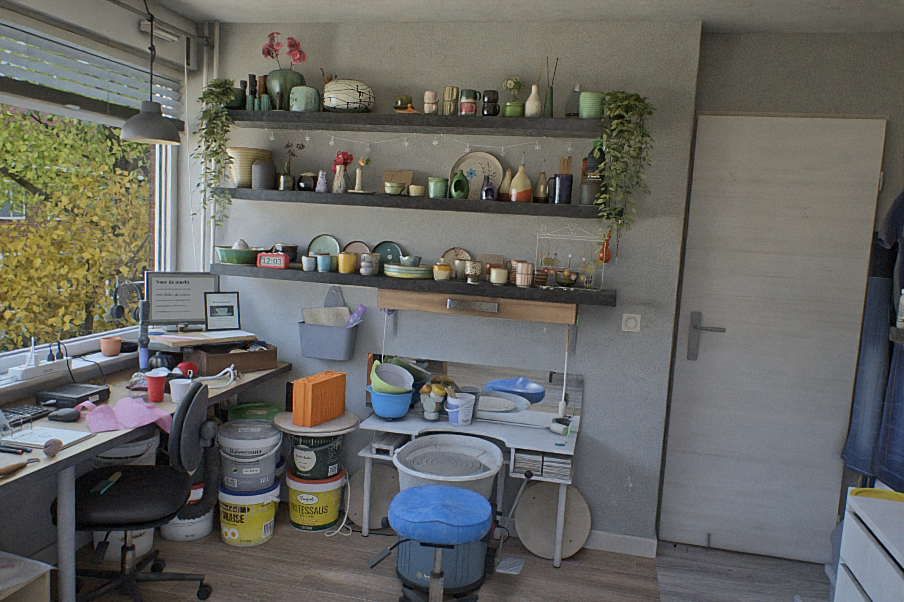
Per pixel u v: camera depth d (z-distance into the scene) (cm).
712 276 326.8
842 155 309.7
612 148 283.6
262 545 318.5
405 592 268.4
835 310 316.6
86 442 226.1
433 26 327.4
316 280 325.1
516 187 301.8
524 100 321.6
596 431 329.4
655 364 320.3
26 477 197.7
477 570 285.5
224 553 309.2
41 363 272.9
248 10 325.6
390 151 338.0
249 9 323.9
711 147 321.3
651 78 308.5
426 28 328.2
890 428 271.5
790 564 329.7
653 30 306.3
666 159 310.5
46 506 287.5
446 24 326.0
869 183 308.5
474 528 233.0
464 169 328.4
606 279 321.4
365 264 320.1
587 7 292.4
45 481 285.9
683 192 310.3
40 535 285.6
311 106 320.5
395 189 316.4
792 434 325.9
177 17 336.9
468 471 283.5
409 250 340.8
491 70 323.5
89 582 279.7
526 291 304.0
